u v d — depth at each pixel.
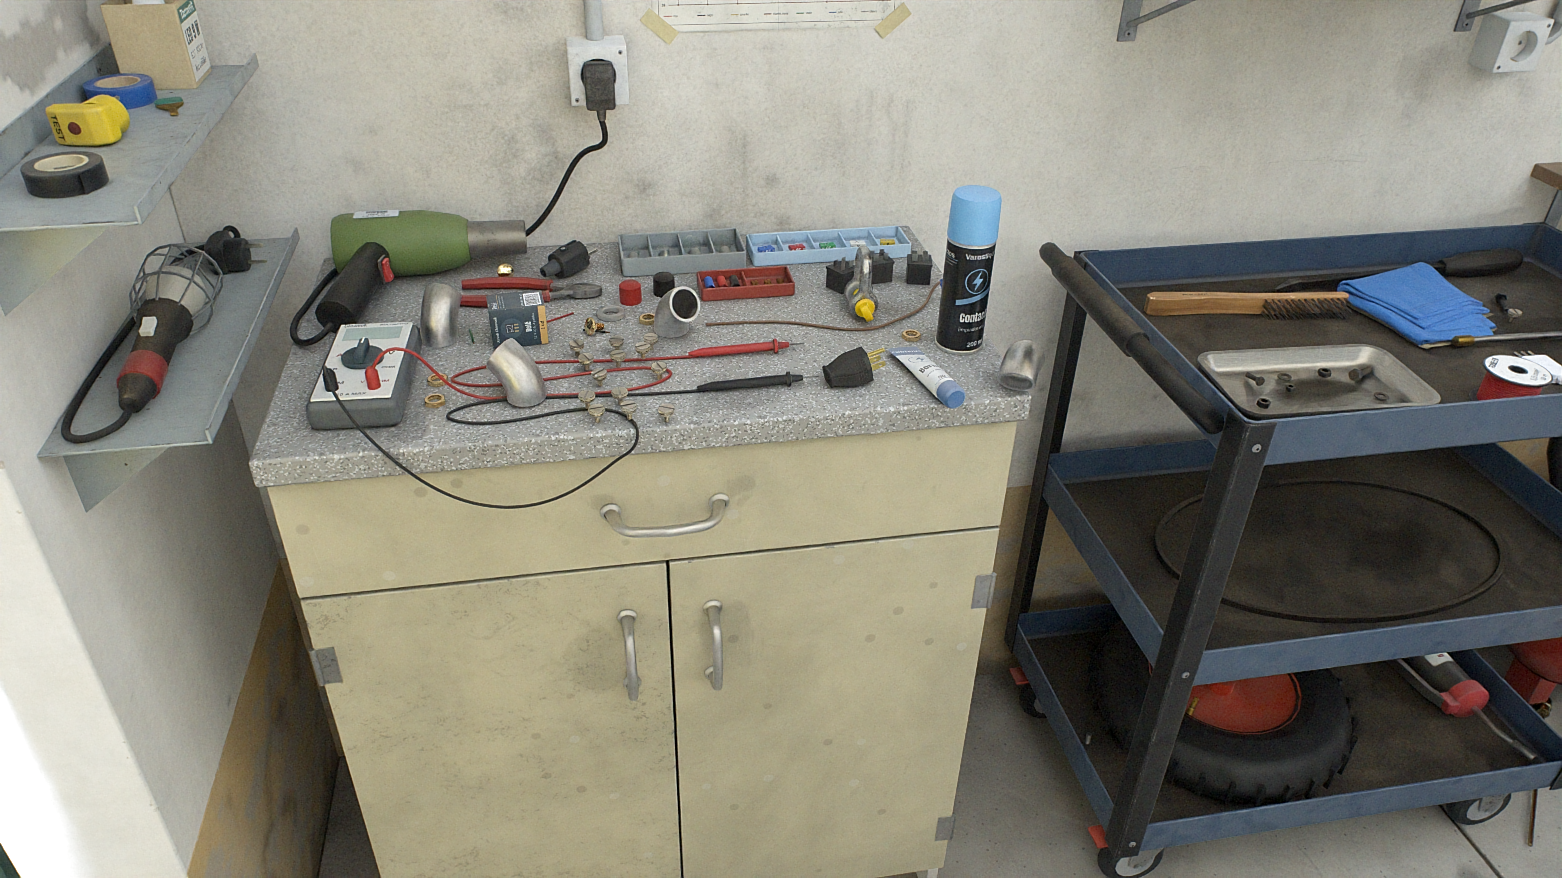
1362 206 1.590
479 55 1.257
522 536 1.105
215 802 1.252
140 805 1.091
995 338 1.599
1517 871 1.673
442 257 1.281
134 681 1.072
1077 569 1.889
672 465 1.091
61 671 0.985
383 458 1.010
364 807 1.276
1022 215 1.497
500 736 1.253
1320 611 1.462
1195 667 1.324
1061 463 1.676
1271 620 1.445
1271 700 1.690
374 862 1.649
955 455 1.150
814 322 1.232
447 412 1.062
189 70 1.103
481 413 1.062
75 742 1.032
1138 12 1.367
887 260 1.309
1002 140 1.432
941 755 1.417
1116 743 1.685
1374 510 1.650
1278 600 1.478
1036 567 1.794
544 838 1.364
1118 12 1.367
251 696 1.407
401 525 1.071
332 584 1.095
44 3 1.007
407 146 1.298
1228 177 1.524
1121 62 1.403
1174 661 1.312
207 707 1.257
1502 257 1.555
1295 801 1.535
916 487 1.164
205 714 1.249
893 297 1.288
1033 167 1.461
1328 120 1.503
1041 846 1.694
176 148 0.967
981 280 1.130
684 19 1.276
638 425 1.049
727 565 1.175
